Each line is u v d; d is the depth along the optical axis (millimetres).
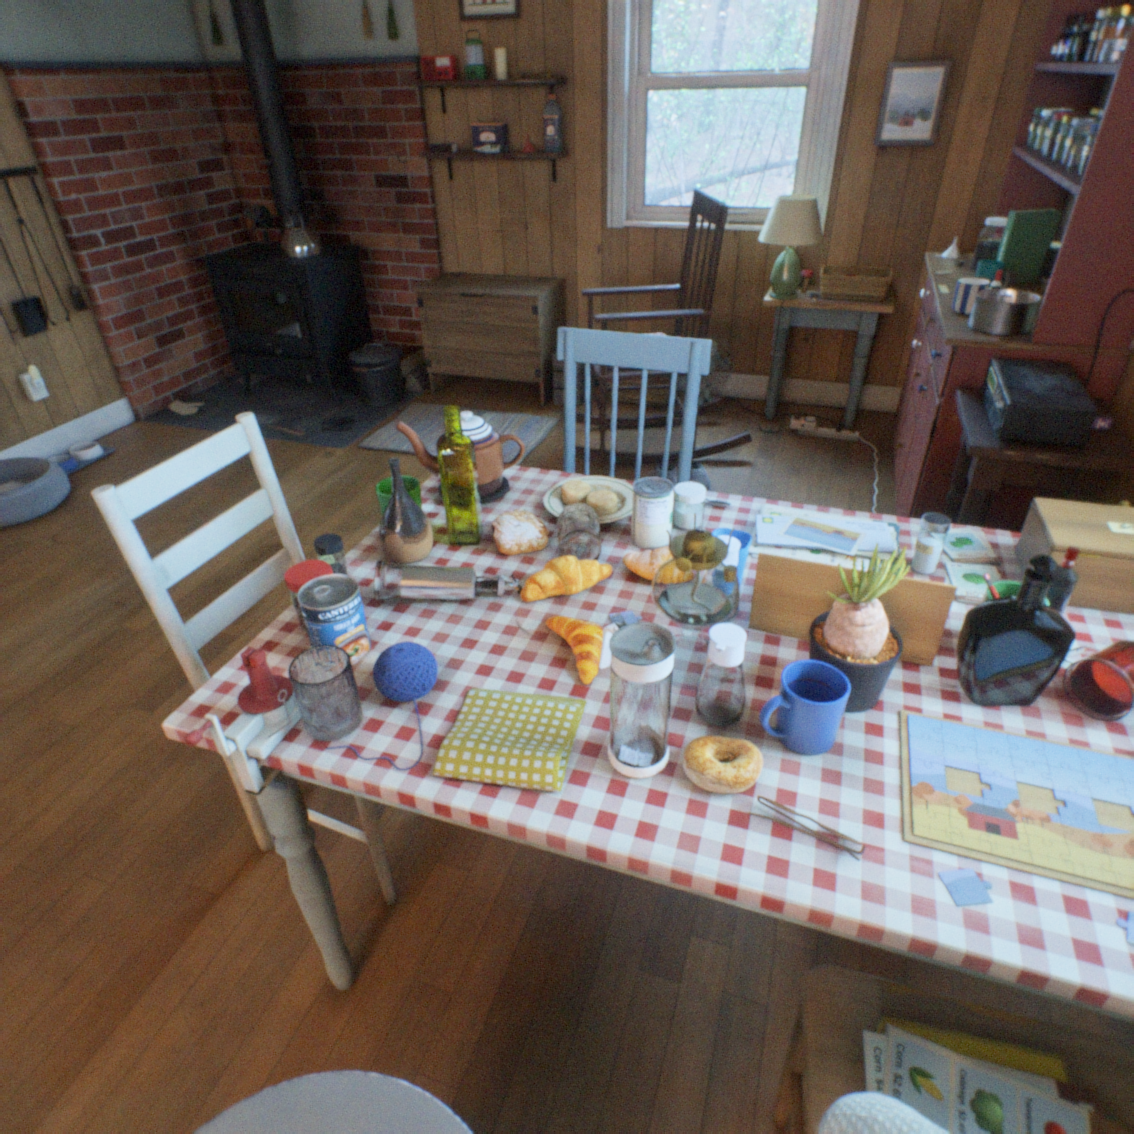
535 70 3546
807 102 3317
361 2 3646
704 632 1181
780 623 1159
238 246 4400
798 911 803
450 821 1043
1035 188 2794
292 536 1647
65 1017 1441
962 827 864
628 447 3546
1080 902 791
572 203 3808
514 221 3953
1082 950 749
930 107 3128
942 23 2987
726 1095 1304
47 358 3488
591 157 3665
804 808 897
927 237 3383
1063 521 1223
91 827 1805
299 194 3862
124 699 2176
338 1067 1355
